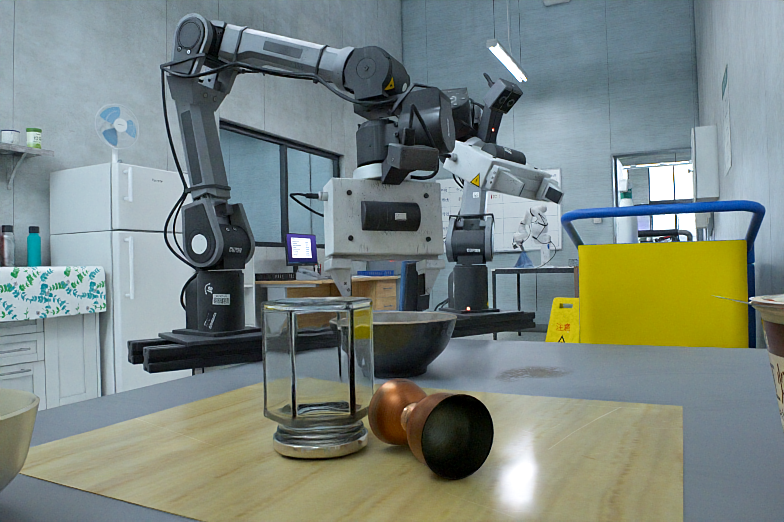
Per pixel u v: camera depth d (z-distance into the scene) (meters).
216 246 0.775
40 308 2.771
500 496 0.313
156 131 4.211
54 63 3.502
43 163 3.436
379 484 0.335
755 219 1.283
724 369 0.654
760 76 1.740
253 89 5.194
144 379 3.269
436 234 0.711
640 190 17.731
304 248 5.433
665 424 0.440
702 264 1.301
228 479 0.346
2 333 2.661
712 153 3.714
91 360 3.079
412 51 7.964
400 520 0.286
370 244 0.682
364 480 0.342
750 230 1.364
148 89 4.150
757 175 1.899
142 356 0.785
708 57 4.270
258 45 0.768
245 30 0.780
